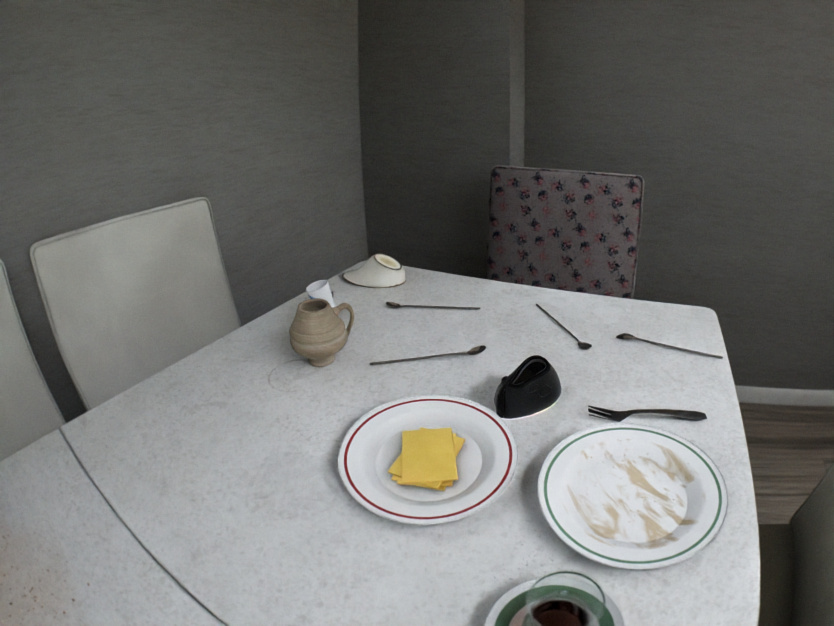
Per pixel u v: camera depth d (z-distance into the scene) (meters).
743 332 1.426
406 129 1.575
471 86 1.442
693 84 1.324
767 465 1.101
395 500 0.366
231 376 0.570
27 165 0.534
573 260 1.249
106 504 0.268
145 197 0.844
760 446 1.198
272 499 0.359
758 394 1.428
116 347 0.656
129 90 0.767
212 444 0.423
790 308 1.336
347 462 0.409
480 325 0.770
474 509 0.354
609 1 1.365
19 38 0.451
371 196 1.705
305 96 1.349
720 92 1.294
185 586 0.215
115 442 0.371
